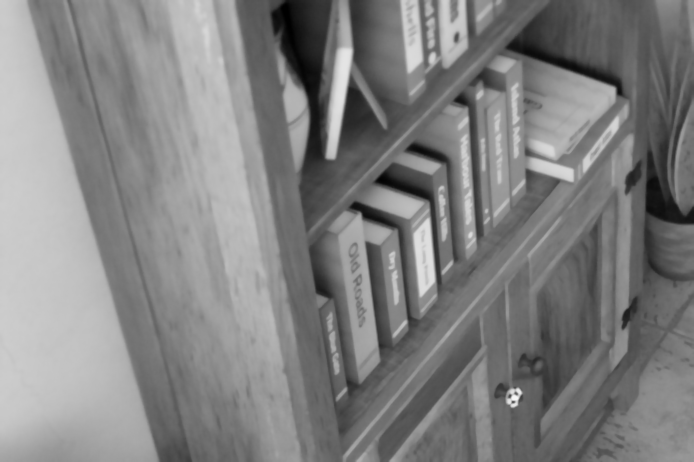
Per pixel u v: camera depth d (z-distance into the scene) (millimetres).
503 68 2169
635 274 2738
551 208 2321
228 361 1892
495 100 2157
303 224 1718
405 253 2087
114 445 2065
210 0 1487
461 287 2208
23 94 1698
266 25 1533
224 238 1723
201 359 1918
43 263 1820
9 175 1721
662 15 3144
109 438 2050
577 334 2589
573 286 2499
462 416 2284
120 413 2052
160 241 1797
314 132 1908
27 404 1880
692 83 2892
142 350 1959
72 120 1717
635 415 2960
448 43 1973
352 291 1978
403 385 2081
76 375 1944
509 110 2202
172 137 1661
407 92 1927
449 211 2195
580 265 2495
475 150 2174
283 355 1815
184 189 1710
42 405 1906
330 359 1988
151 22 1558
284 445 1943
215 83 1561
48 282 1839
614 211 2526
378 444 2071
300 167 1822
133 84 1635
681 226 3066
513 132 2237
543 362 2394
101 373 1987
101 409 2013
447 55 1981
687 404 2977
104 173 1753
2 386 1829
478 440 2379
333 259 1934
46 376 1894
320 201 1819
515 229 2291
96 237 1844
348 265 1946
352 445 2010
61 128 1769
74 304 1894
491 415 2357
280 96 1596
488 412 2347
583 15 2443
